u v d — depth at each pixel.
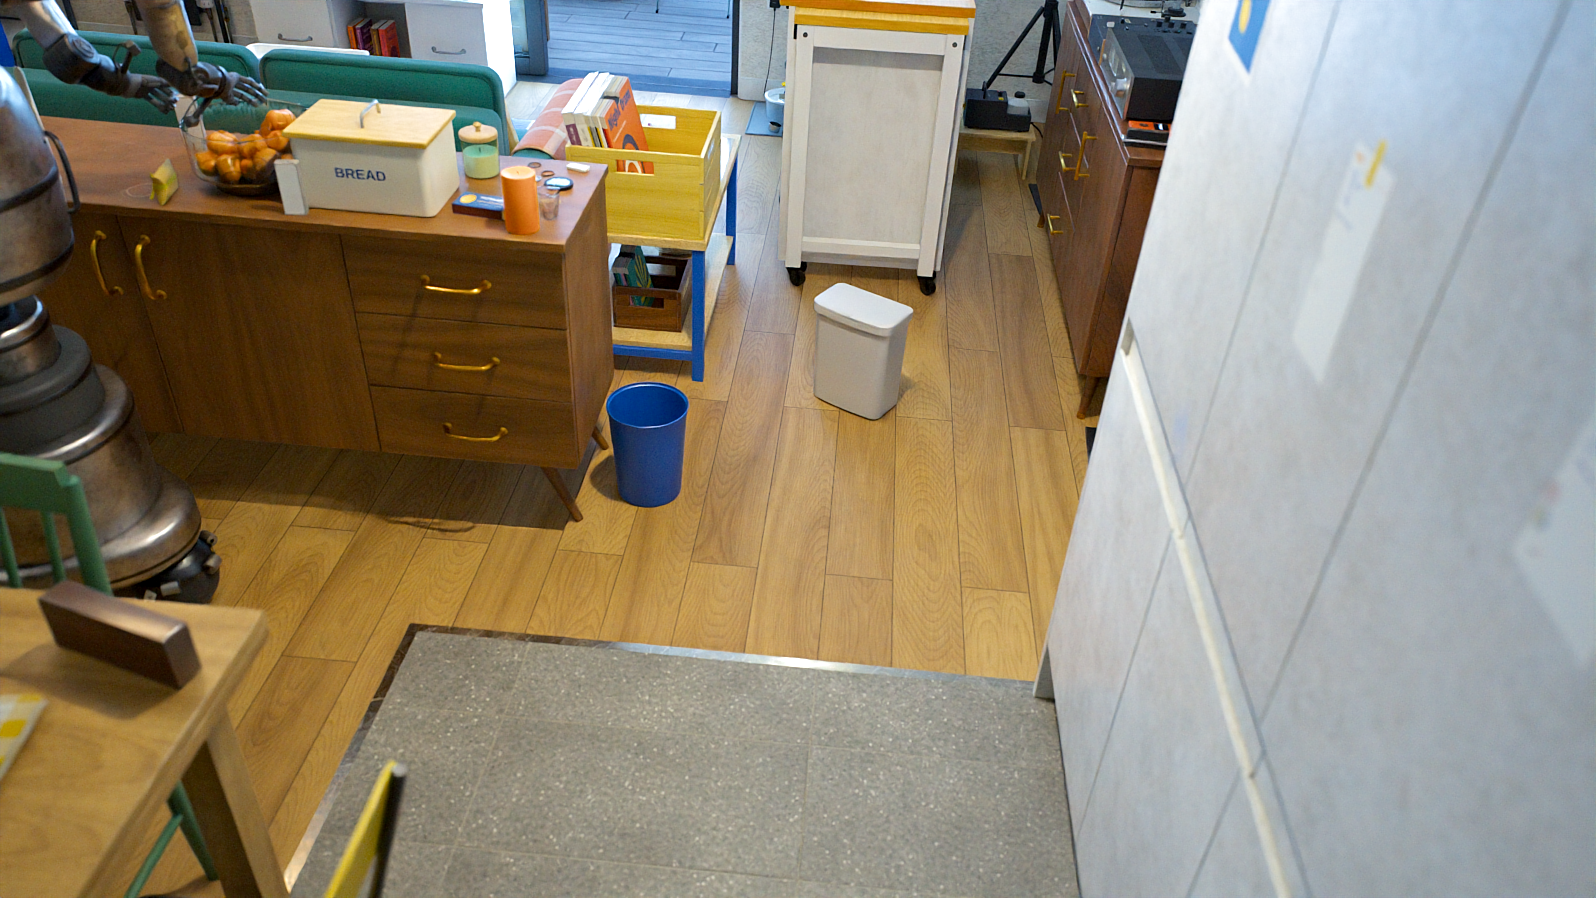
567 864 2.090
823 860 2.124
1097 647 1.946
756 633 2.581
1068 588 2.217
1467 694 0.837
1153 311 1.779
